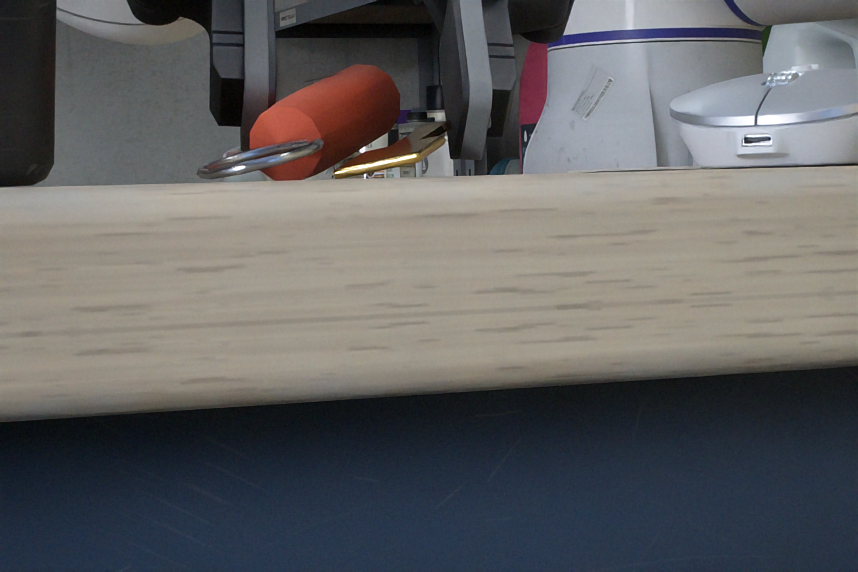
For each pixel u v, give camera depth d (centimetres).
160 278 31.1
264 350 31.7
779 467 38.4
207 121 468.4
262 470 34.9
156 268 31.1
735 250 34.5
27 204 30.5
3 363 30.3
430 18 465.5
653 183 34.1
